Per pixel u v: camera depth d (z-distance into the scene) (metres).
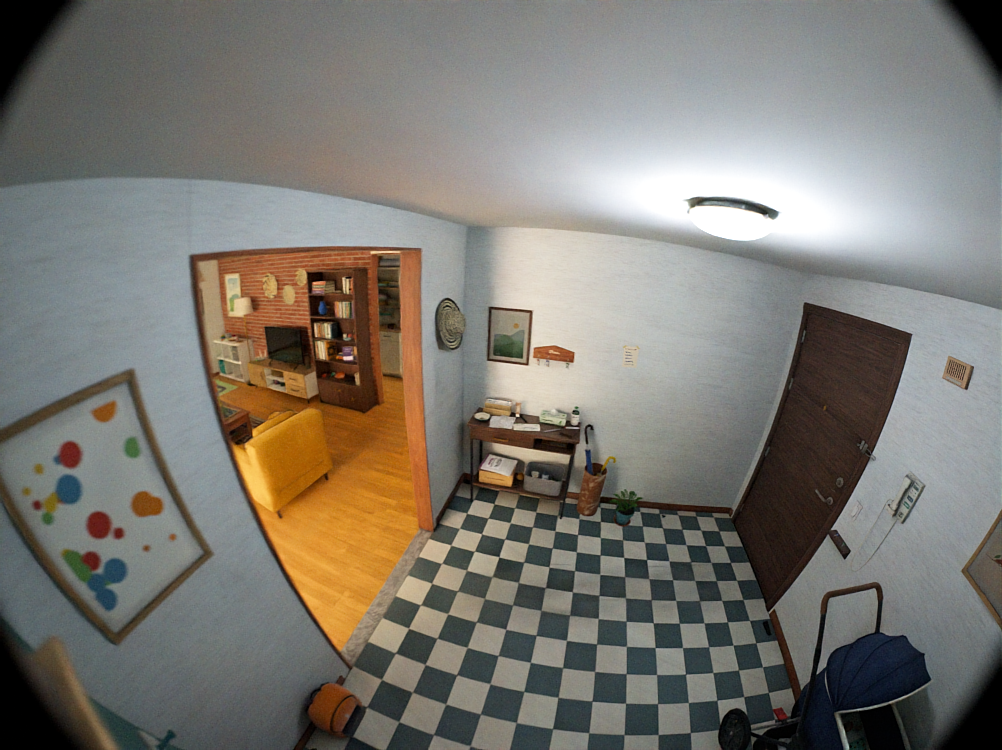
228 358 4.969
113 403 0.383
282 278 4.426
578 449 2.839
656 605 1.831
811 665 0.904
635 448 2.709
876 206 0.342
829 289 1.580
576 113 0.410
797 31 0.108
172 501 0.531
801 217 0.633
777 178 0.452
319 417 2.677
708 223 0.801
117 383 0.389
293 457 2.395
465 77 0.318
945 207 0.178
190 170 0.436
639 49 0.221
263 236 0.782
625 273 2.296
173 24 0.080
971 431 0.427
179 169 0.406
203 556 0.595
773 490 2.033
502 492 3.073
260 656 0.725
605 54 0.243
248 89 0.243
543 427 2.621
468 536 2.498
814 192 0.437
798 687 0.887
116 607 0.279
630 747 0.911
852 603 0.855
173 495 0.531
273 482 2.189
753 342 2.186
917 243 0.369
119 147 0.208
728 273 2.088
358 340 4.056
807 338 1.858
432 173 0.830
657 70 0.252
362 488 2.913
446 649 1.535
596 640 1.617
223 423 0.717
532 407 2.813
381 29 0.201
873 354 1.152
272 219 0.798
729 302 2.152
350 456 3.386
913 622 0.415
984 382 0.377
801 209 0.571
